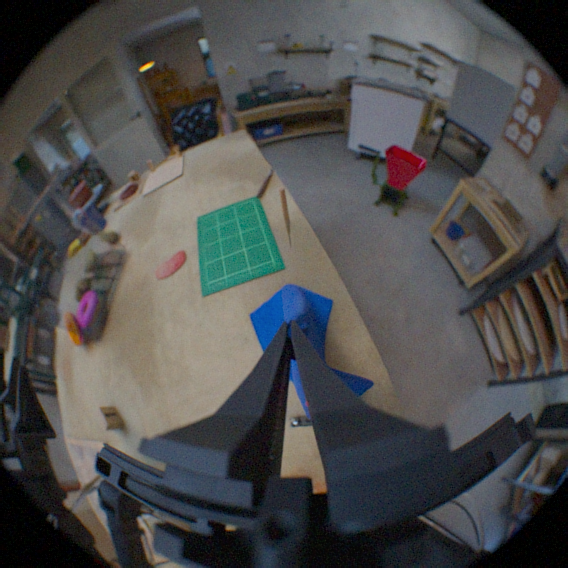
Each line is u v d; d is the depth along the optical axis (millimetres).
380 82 1110
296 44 1073
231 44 960
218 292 358
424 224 1344
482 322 818
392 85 1068
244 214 440
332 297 334
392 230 1335
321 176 1687
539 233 463
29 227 1028
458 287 1074
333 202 1507
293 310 139
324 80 1683
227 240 409
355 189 1570
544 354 308
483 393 710
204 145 705
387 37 853
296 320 112
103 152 1317
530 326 485
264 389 58
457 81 731
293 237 399
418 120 1057
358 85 1019
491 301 741
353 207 1466
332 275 352
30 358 877
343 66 1483
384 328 1032
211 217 450
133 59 1240
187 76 2645
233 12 540
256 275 363
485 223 929
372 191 1548
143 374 293
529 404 478
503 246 817
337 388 54
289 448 228
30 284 561
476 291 1036
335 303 328
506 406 586
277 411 63
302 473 205
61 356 309
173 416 256
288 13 669
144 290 380
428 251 1228
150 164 624
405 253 1237
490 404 652
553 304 291
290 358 94
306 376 62
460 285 1078
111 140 1255
